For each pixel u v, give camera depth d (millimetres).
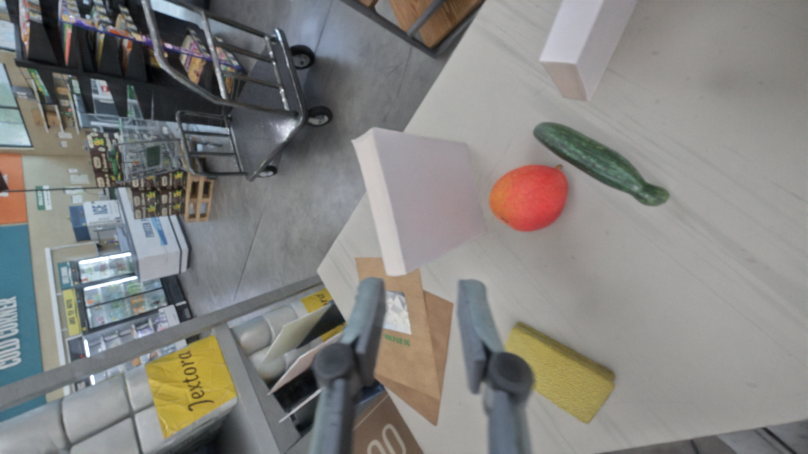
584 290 295
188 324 715
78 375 553
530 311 337
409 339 483
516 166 322
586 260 289
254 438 670
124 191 5328
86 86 1966
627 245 265
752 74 200
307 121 1606
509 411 78
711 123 217
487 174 347
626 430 288
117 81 2025
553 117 289
